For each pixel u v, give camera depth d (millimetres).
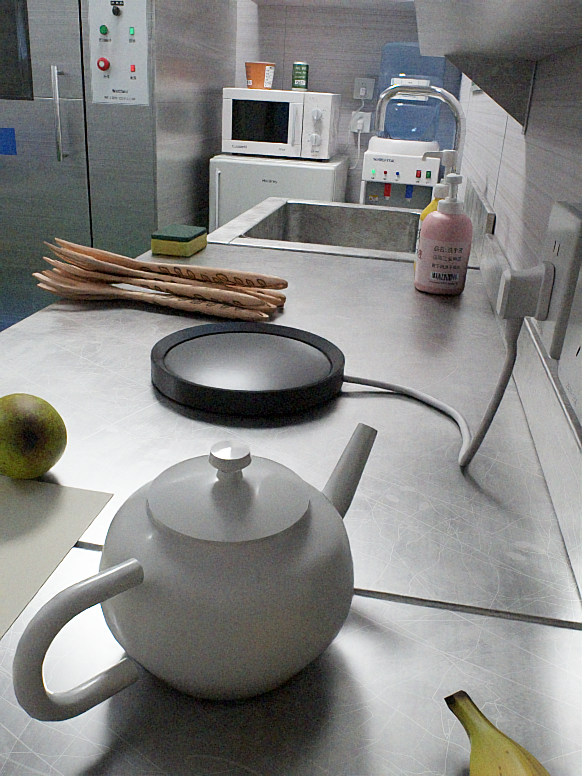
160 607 263
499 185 1093
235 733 281
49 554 381
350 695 303
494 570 391
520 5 403
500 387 462
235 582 262
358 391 618
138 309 806
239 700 297
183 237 1051
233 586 262
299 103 2620
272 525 277
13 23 3041
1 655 312
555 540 421
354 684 309
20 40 3113
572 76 627
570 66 641
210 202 2707
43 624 236
